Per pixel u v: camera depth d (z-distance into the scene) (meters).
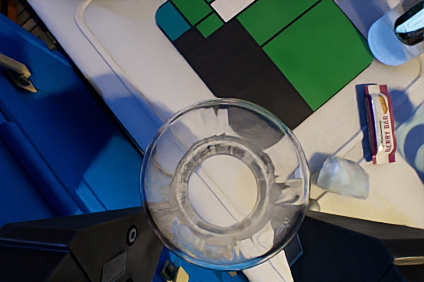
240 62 0.255
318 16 0.255
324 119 0.255
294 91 0.253
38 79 0.303
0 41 0.277
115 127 0.472
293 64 0.254
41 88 0.293
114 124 0.481
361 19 0.259
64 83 0.385
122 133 0.486
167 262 0.244
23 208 0.139
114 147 0.382
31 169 0.161
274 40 0.255
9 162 0.155
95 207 0.209
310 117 0.255
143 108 0.257
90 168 0.262
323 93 0.252
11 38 0.315
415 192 0.251
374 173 0.252
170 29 0.257
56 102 0.305
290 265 0.093
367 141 0.254
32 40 0.377
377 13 0.259
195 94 0.258
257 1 0.257
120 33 0.262
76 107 0.357
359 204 0.251
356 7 0.259
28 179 0.160
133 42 0.261
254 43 0.255
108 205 0.240
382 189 0.251
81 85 0.468
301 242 0.081
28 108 0.224
